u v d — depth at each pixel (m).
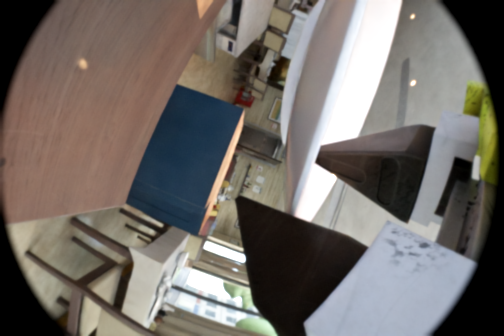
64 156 0.199
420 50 2.243
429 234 1.444
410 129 0.070
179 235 1.727
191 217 1.268
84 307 0.781
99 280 0.905
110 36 0.196
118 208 1.769
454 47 1.578
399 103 2.533
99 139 0.260
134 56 0.261
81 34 0.154
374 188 0.077
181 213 1.271
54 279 0.979
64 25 0.129
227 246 5.698
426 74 2.058
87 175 0.256
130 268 2.386
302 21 4.197
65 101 0.173
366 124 3.365
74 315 0.742
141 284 1.057
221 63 3.383
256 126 7.068
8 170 0.122
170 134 1.064
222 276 3.612
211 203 1.888
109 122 0.269
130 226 2.033
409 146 0.060
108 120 0.265
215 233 6.285
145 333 0.725
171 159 1.061
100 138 0.261
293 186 0.059
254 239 0.056
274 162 6.295
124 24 0.208
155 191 1.052
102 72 0.213
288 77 0.090
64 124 0.184
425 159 0.053
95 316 0.879
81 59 0.171
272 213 0.064
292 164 0.062
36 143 0.151
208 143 1.074
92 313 0.838
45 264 0.739
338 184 3.438
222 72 3.723
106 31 0.186
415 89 2.243
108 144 0.286
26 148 0.140
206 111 1.078
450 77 1.628
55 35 0.125
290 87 0.091
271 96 7.241
